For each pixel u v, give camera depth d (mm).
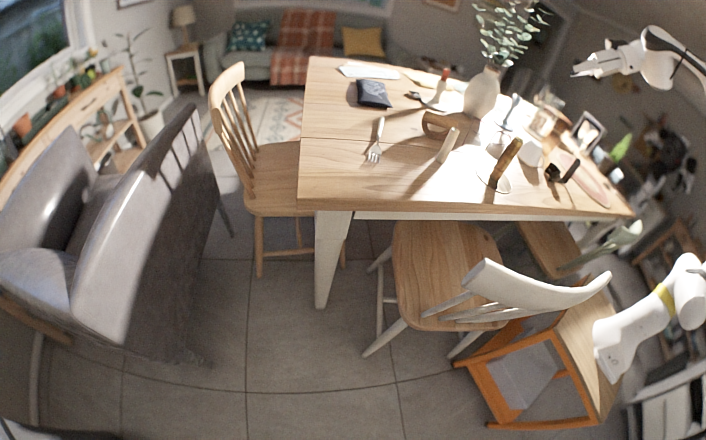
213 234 1132
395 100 697
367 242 1259
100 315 251
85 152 585
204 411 630
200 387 687
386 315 1022
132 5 880
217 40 1711
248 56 1878
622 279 1399
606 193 685
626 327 327
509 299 303
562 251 829
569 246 859
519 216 584
